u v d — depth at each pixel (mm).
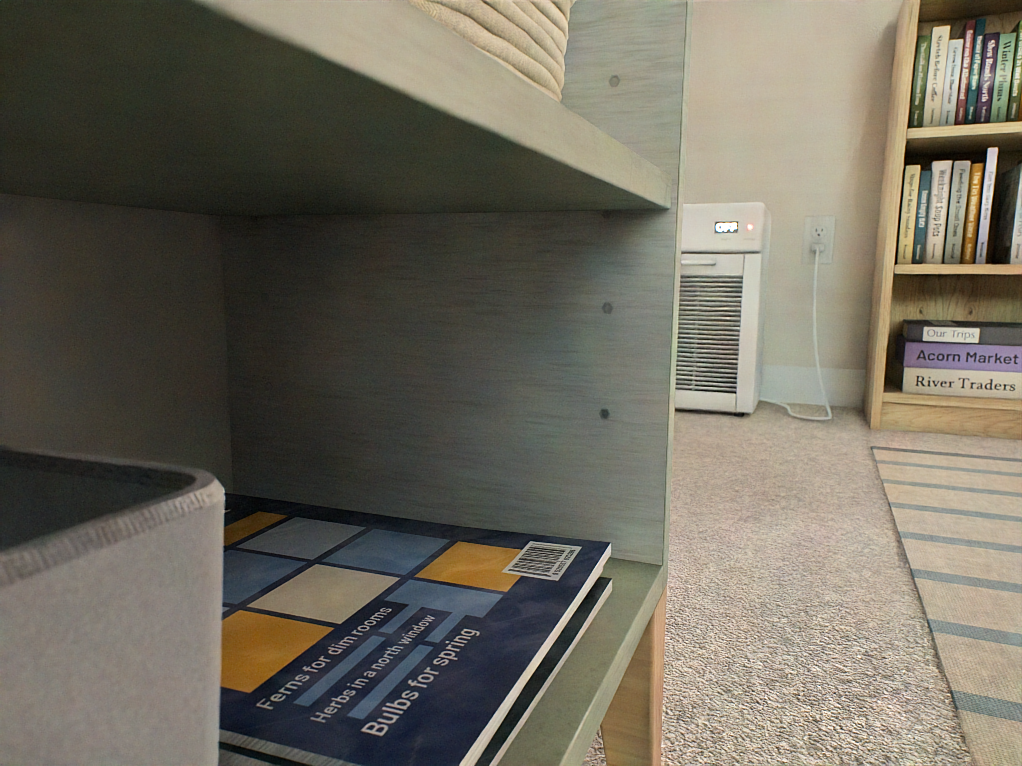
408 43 152
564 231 454
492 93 191
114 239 465
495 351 481
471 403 492
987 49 1467
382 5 142
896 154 1515
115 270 467
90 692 134
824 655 655
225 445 563
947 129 1483
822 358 1880
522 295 469
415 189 337
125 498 172
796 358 1902
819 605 752
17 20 113
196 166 271
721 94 1885
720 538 933
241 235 540
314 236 518
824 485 1172
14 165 282
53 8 107
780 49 1825
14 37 121
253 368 552
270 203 425
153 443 502
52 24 114
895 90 1605
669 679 612
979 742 533
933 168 1519
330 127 191
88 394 455
